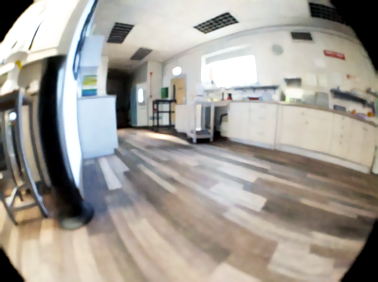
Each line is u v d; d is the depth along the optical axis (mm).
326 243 220
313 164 1265
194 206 790
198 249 467
